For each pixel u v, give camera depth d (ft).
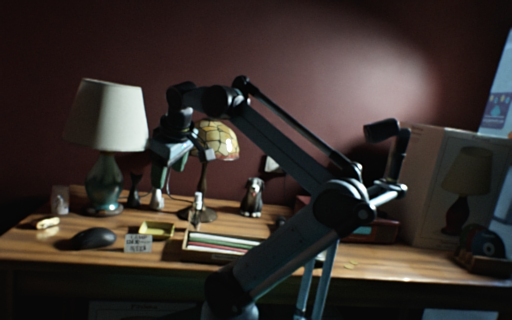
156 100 3.766
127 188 3.934
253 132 1.712
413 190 3.679
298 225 1.473
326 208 1.311
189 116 1.997
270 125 1.651
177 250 2.633
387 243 3.498
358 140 4.329
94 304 2.644
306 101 4.084
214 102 1.690
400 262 3.113
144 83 3.701
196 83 3.802
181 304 2.795
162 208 3.485
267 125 1.660
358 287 2.833
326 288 2.041
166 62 3.692
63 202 2.914
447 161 3.406
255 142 1.709
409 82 4.272
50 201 2.907
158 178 2.210
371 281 2.718
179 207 3.598
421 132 3.675
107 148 2.683
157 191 3.415
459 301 3.074
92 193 2.961
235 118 1.771
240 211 3.695
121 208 3.181
